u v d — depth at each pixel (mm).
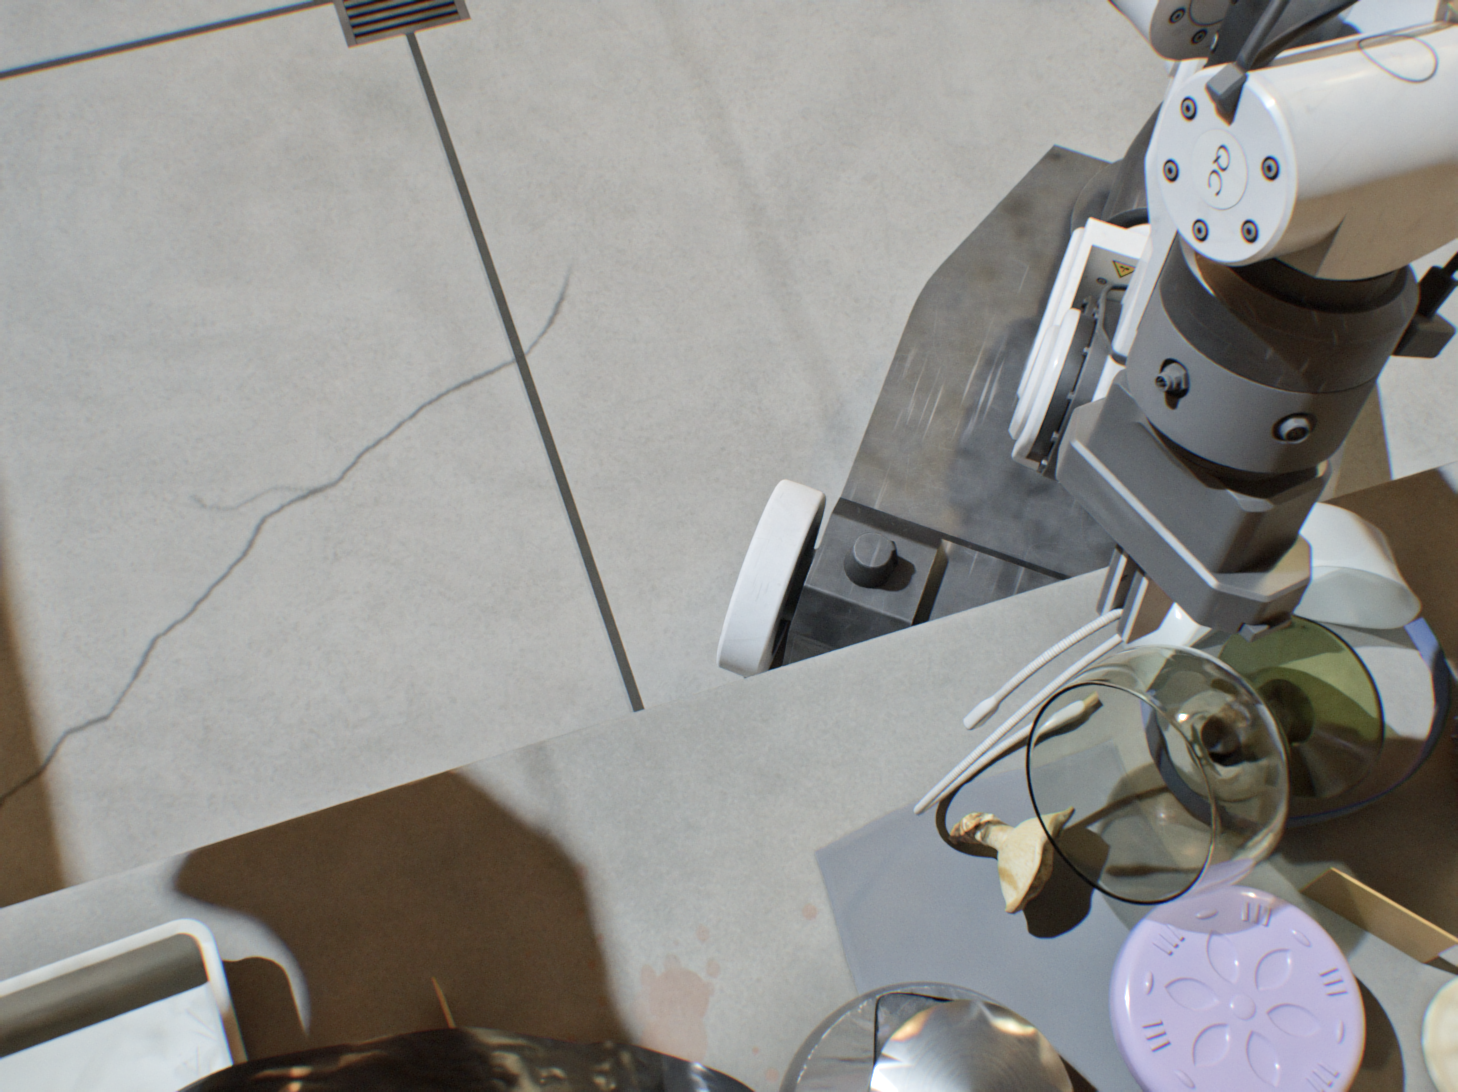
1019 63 2254
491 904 975
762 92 2224
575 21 2255
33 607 1934
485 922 971
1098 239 1759
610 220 2146
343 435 2025
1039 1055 770
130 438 2014
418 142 2178
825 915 978
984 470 1846
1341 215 611
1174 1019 894
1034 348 1734
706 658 1938
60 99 2183
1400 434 2071
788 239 2144
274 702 1903
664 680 1927
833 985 964
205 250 2110
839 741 1016
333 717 1898
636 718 1017
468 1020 951
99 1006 945
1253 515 716
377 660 1924
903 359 1892
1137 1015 894
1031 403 1396
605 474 2017
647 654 1937
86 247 2106
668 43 2247
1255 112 595
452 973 960
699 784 1004
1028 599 1053
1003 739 1020
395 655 1927
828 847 991
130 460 2004
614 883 981
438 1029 899
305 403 2038
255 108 2188
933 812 1001
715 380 2068
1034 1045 772
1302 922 915
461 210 2143
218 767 1874
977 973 968
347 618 1941
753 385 2067
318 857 981
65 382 2038
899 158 2193
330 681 1913
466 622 1944
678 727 1016
